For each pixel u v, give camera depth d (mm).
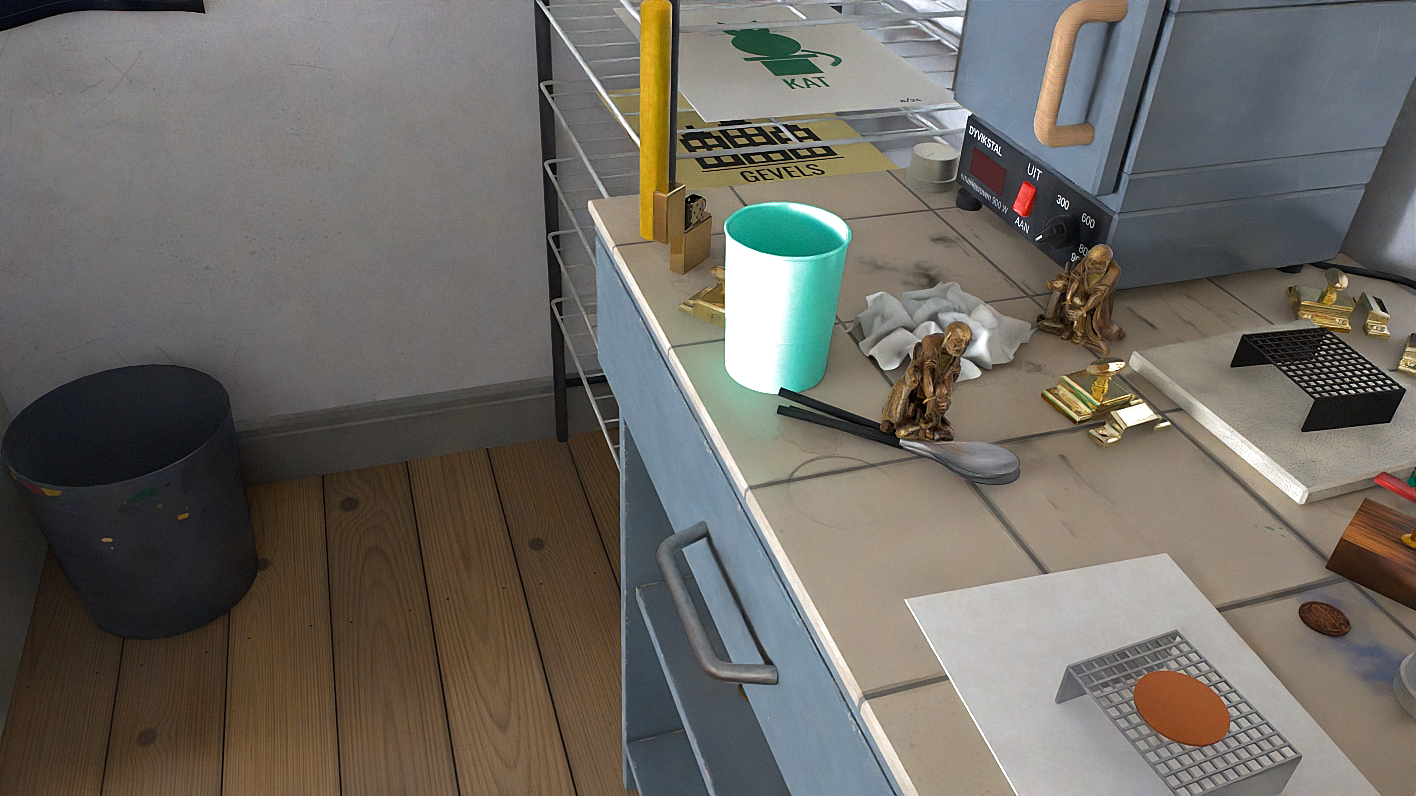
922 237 851
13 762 1344
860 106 1145
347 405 1781
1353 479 597
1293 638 512
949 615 515
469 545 1694
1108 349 710
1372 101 733
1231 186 737
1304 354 693
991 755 451
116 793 1314
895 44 1555
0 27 1305
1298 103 714
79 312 1555
